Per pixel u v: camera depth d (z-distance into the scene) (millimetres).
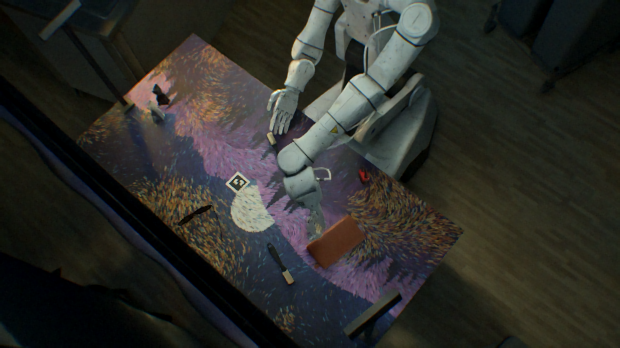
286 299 1820
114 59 2376
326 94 2560
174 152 2071
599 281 2499
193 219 1958
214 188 2000
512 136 2817
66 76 2865
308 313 1797
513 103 2892
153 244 829
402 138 2441
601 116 2825
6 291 982
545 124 2830
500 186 2714
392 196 1937
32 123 932
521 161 2759
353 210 1927
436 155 2806
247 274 1863
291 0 3276
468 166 2769
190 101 2156
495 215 2658
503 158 2773
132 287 2648
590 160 2734
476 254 2589
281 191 1976
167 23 2565
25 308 982
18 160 2976
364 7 1632
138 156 2076
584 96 2878
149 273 2669
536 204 2664
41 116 936
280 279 1848
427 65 3025
